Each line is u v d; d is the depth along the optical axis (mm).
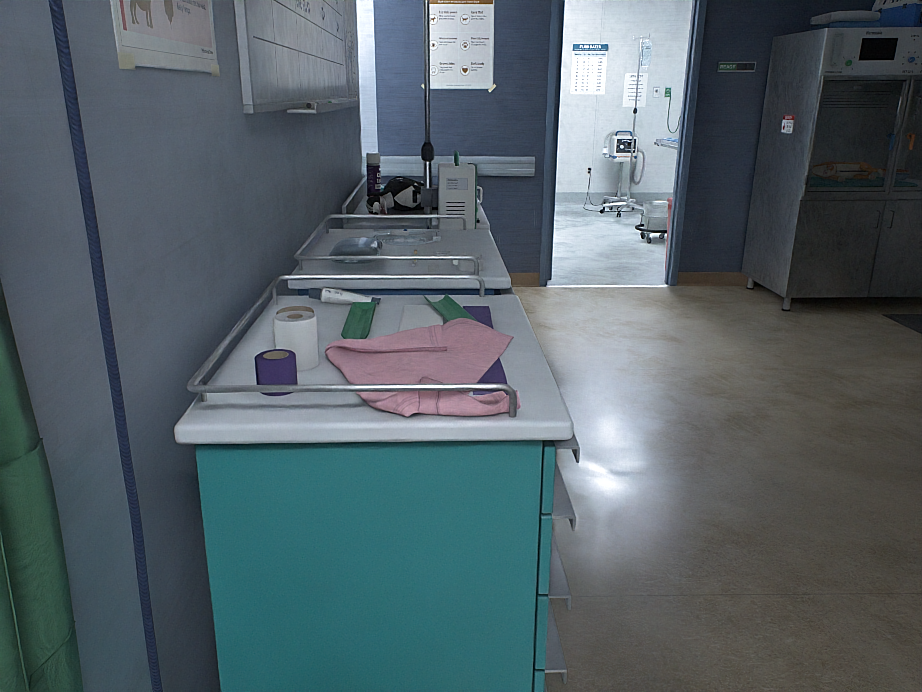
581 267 6181
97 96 832
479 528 1007
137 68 946
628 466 2882
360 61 5034
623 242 7231
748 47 5104
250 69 1445
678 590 2168
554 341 4328
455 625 1054
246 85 1450
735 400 3514
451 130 5195
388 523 1000
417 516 998
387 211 3205
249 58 1438
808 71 4592
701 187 5385
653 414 3352
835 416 3350
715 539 2418
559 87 5270
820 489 2732
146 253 967
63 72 650
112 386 740
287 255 1907
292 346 1092
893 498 2679
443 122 5176
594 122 9391
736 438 3126
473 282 1683
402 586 1031
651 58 9184
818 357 4098
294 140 2021
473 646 1067
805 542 2409
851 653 1939
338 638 1053
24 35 687
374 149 5214
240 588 1022
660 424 3251
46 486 555
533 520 1007
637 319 4763
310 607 1036
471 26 4992
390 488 983
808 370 3904
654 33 9097
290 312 1128
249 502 982
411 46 5017
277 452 961
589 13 8999
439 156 5234
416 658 1069
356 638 1055
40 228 709
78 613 782
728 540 2413
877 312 4949
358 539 1005
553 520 2513
